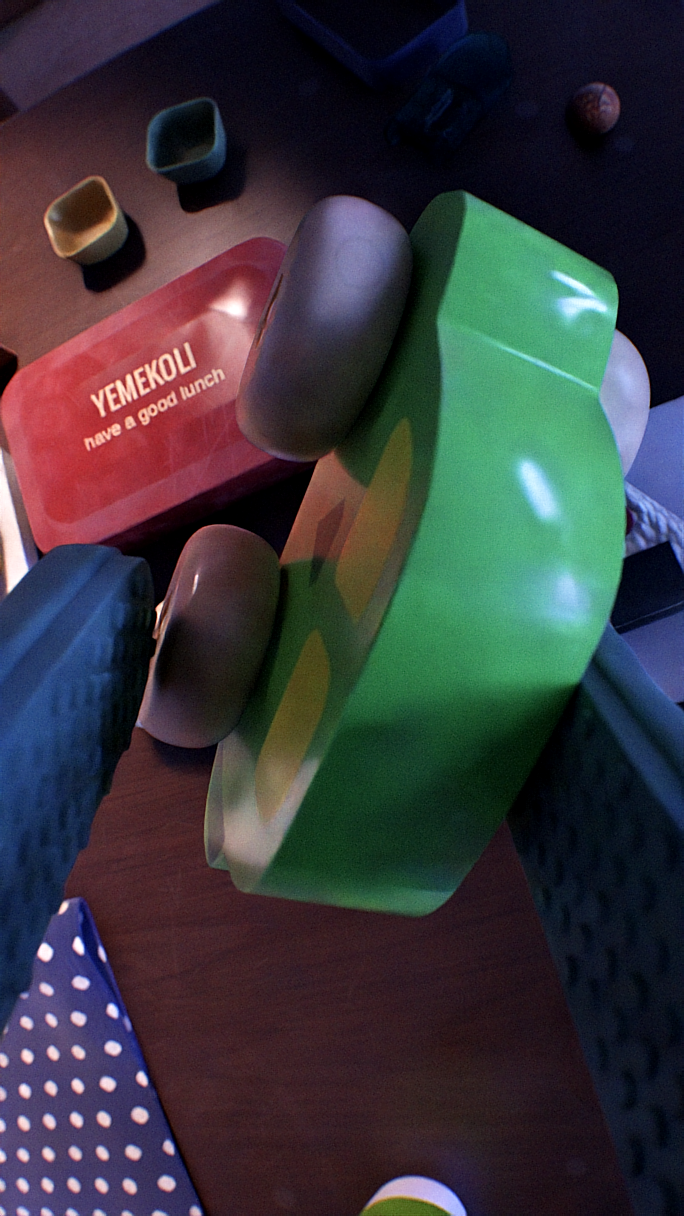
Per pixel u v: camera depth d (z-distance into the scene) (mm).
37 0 693
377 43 383
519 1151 322
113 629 70
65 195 403
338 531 82
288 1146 354
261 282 333
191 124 399
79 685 59
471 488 60
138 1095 374
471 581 60
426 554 59
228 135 406
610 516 66
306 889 72
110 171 428
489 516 60
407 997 343
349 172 382
